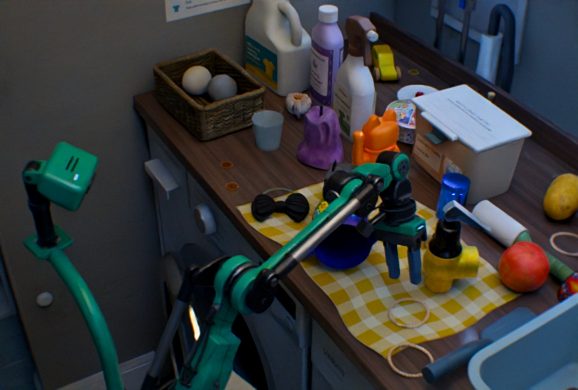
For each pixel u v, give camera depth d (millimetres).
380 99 1770
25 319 1949
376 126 1424
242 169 1538
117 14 1649
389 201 1139
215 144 1610
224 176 1518
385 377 1117
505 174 1445
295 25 1683
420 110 1480
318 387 1393
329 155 1532
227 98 1585
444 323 1204
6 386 2165
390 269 1203
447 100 1491
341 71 1571
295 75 1746
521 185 1507
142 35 1710
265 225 1396
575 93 1607
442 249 1203
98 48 1667
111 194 1894
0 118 1624
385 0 2039
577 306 1064
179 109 1657
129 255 2029
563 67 1614
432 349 1162
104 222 1927
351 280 1283
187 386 1011
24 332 2061
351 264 1295
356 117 1578
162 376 2355
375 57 1862
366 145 1443
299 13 1911
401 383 1108
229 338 1025
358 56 1528
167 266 1703
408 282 1280
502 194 1483
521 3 1647
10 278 1857
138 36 1706
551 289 1268
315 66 1668
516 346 1011
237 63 1892
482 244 1362
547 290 1266
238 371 1988
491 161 1397
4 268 1928
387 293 1259
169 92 1658
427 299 1248
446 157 1450
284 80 1740
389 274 1209
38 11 1545
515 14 1685
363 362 1143
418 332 1188
